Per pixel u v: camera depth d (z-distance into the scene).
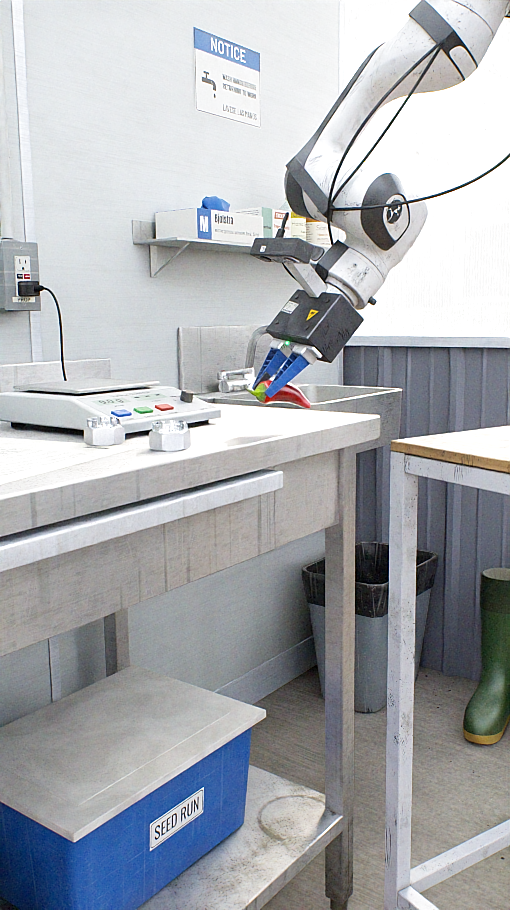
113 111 1.705
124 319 1.781
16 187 1.535
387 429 1.981
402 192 1.113
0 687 1.608
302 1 2.186
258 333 2.021
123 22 1.705
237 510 1.122
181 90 1.857
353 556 1.390
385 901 1.373
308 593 2.236
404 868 1.348
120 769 1.219
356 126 1.171
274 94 2.127
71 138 1.626
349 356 2.519
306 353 1.149
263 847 1.360
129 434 1.174
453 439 1.247
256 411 1.433
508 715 2.152
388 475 2.491
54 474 0.883
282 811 1.457
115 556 0.947
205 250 1.969
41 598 0.867
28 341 1.588
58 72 1.587
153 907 1.225
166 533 1.013
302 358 1.154
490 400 2.269
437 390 2.360
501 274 2.233
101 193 1.699
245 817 1.441
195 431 1.196
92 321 1.710
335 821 1.427
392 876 1.350
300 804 1.478
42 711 1.404
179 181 1.878
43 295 1.606
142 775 1.205
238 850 1.353
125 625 1.763
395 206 1.115
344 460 1.339
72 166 1.634
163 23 1.794
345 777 1.437
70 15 1.597
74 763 1.237
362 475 2.550
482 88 2.194
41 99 1.562
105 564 0.936
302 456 1.183
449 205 2.294
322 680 2.287
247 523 1.143
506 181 2.190
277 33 2.114
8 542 0.797
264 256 1.163
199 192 1.934
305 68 2.224
